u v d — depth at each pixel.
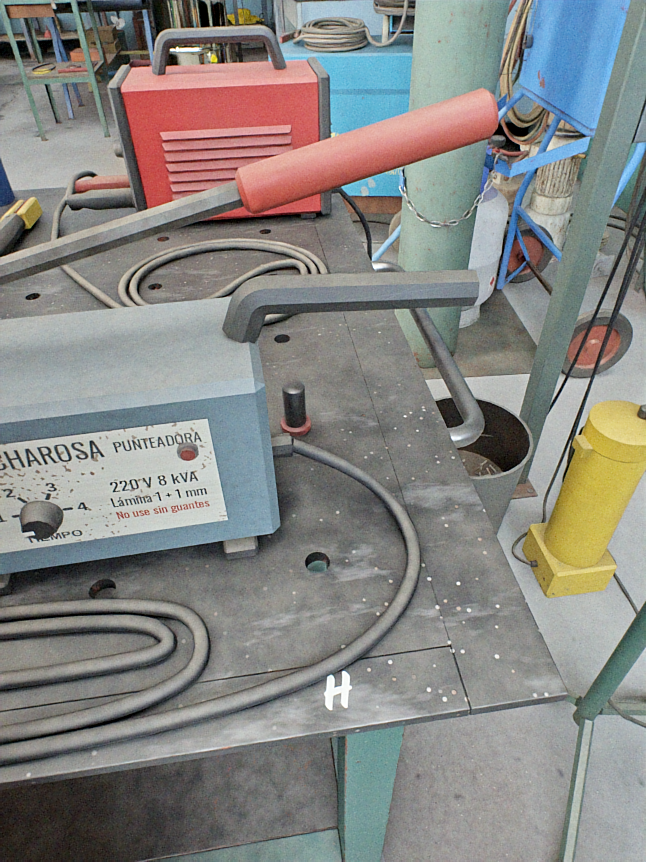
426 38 1.417
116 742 0.321
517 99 1.965
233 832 0.775
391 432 0.512
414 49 1.476
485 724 1.135
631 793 1.041
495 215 1.937
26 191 1.004
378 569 0.404
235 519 0.391
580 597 1.343
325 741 0.859
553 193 2.482
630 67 0.938
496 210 1.939
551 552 1.311
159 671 0.351
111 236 0.301
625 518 1.517
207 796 0.808
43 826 0.784
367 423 0.522
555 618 1.304
